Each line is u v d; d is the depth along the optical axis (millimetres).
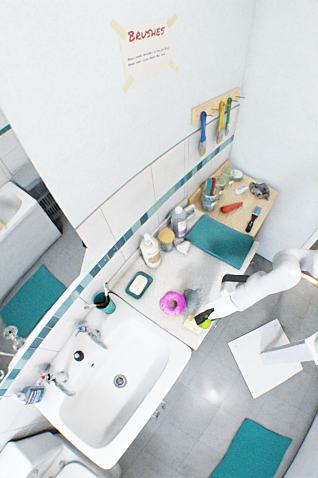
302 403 1425
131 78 413
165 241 919
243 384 1501
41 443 797
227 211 1166
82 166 472
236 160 1338
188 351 812
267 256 1962
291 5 458
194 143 860
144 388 858
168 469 1199
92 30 256
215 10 422
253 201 1246
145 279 904
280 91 819
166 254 1000
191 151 880
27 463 611
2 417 573
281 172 1211
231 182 1221
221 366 1561
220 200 1235
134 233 868
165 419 1371
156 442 1290
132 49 353
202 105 715
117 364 903
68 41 241
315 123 850
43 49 219
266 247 1872
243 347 1617
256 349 1611
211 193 1107
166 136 687
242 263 980
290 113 885
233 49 637
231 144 1234
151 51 394
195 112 706
